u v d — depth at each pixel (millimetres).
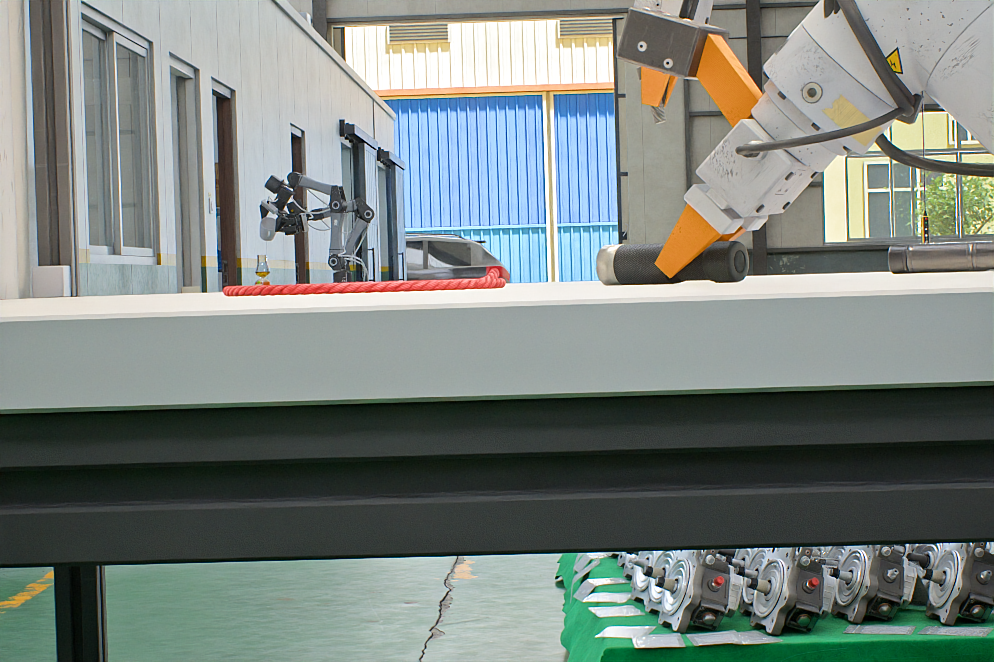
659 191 32283
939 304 687
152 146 10998
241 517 706
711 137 32242
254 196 14598
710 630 4570
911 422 698
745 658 4388
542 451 702
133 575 6922
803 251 32249
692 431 700
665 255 1333
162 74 11230
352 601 6214
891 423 698
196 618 5986
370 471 715
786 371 689
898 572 4591
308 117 18049
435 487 715
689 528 701
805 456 711
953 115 1268
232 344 694
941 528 699
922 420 698
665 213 32289
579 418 701
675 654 4394
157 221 11019
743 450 701
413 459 705
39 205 2567
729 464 711
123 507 708
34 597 6493
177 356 695
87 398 696
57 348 696
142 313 696
